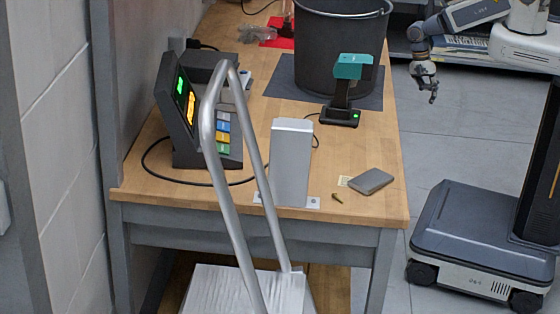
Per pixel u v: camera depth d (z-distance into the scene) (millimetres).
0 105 1021
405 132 3771
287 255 1522
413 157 3543
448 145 3673
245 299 1456
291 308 1440
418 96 4177
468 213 2677
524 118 4014
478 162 3537
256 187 1612
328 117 1895
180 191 1579
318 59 1966
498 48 2058
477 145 3693
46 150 1246
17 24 1061
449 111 4028
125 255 1681
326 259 1672
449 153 3600
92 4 1347
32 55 1137
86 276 1553
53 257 1329
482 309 2580
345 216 1545
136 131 1779
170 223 1619
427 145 3660
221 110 1850
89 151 1503
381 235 1576
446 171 3442
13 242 1142
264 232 1607
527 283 2462
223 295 1460
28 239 1180
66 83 1316
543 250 2482
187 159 1645
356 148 1793
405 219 1536
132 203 1600
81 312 1534
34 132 1181
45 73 1204
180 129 1602
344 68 1810
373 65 1858
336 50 1932
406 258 2834
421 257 2596
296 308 1441
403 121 3881
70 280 1442
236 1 2745
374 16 1894
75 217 1447
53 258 1329
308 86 2038
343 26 1889
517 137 3801
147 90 1853
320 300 2214
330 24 1893
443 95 4213
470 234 2558
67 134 1350
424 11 4741
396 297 2622
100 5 1347
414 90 4249
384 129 1892
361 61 1803
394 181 1667
